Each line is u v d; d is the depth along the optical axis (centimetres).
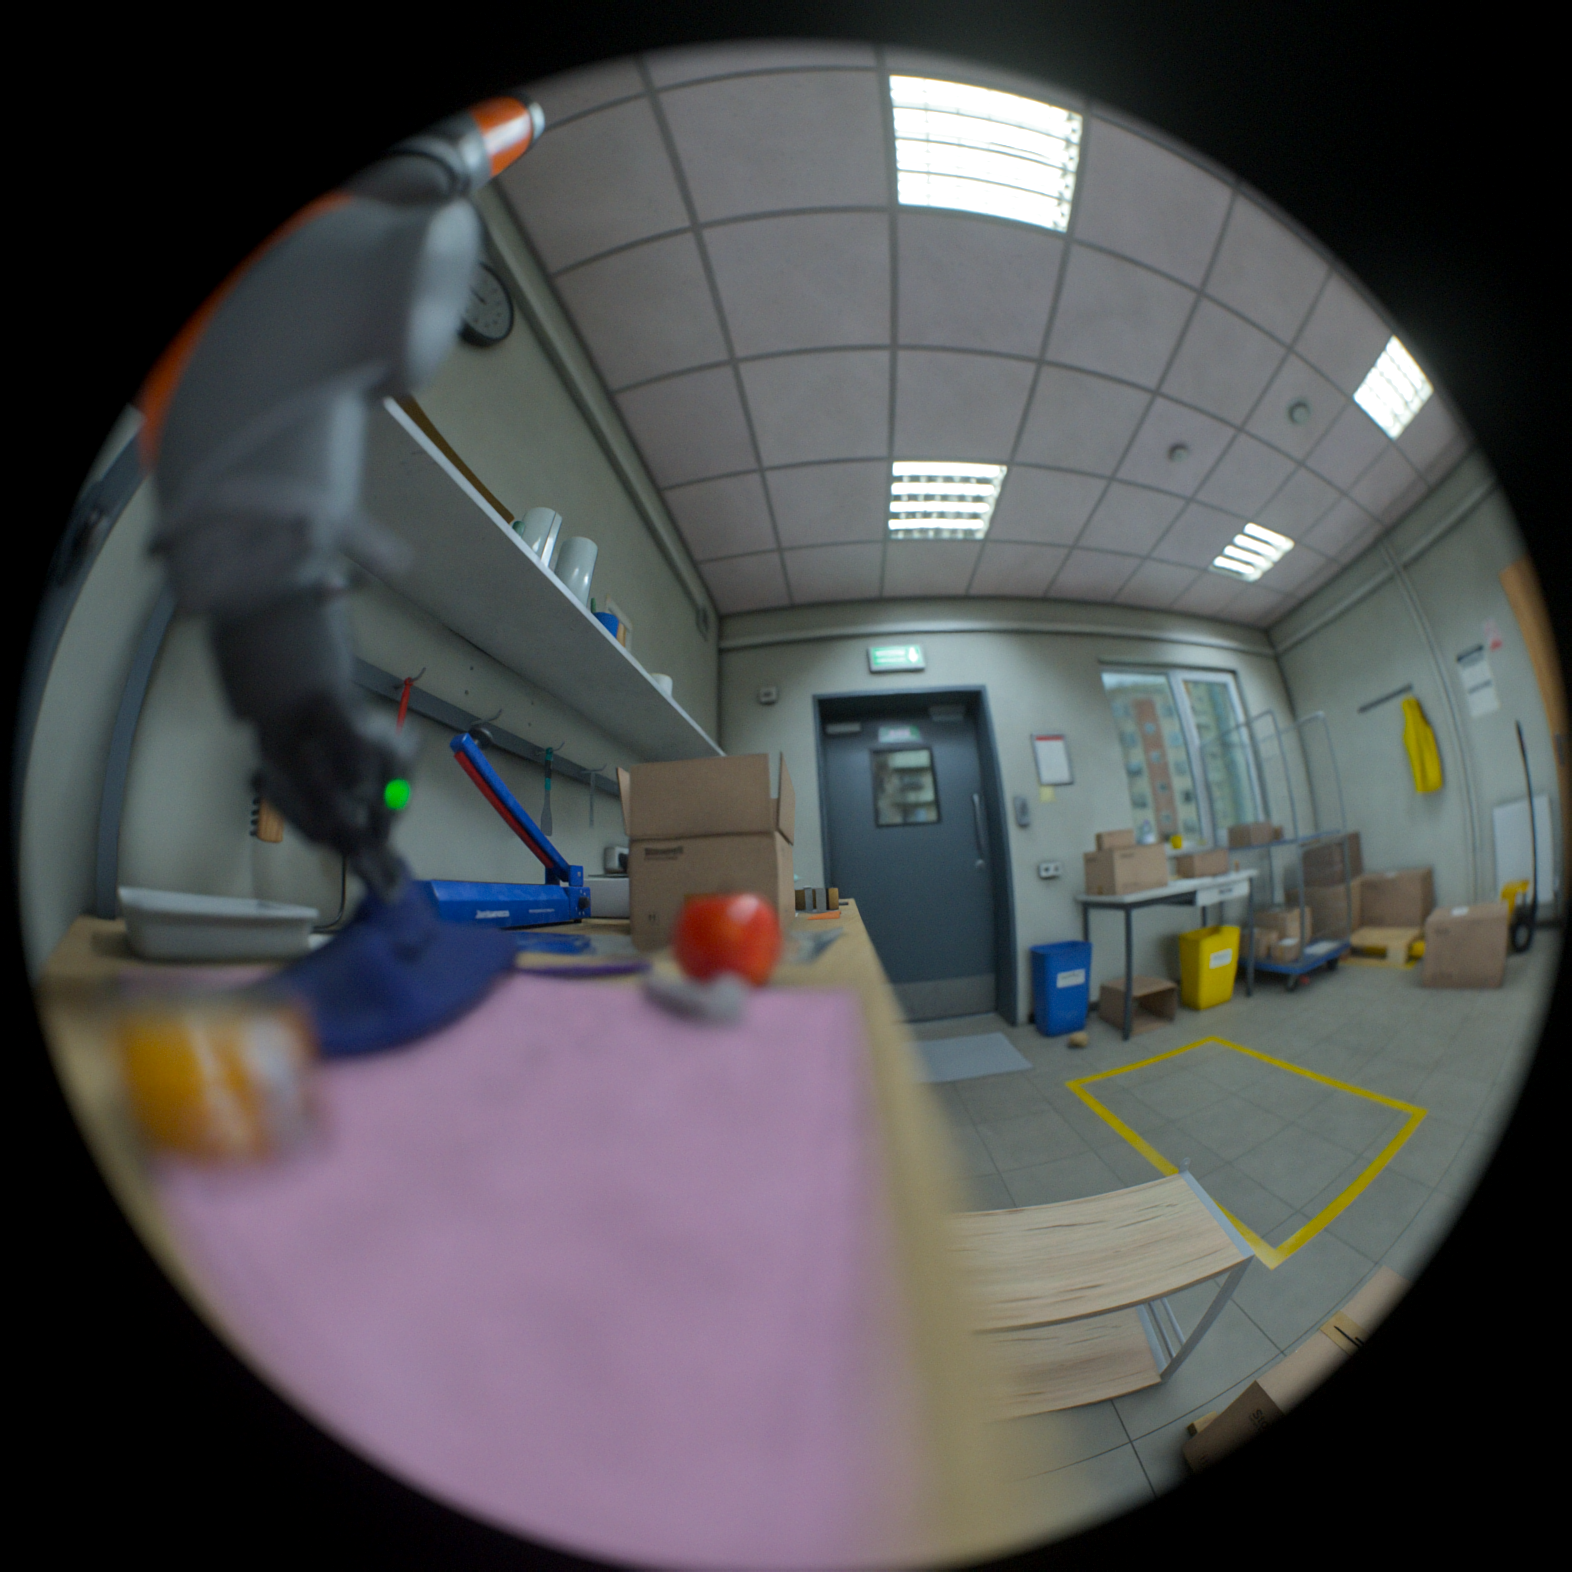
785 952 41.5
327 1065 7.2
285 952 17.8
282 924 17.9
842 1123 9.1
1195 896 171.5
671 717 126.3
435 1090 8.4
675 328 88.4
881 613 273.3
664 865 60.9
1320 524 99.3
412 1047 10.8
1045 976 200.2
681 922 25.8
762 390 121.6
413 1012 10.6
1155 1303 27.4
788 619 280.6
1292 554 137.1
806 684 271.1
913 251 57.1
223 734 23.2
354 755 13.3
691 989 18.1
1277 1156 44.8
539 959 35.8
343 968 10.5
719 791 61.5
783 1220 5.5
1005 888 241.9
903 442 148.4
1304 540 119.7
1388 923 98.9
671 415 129.2
